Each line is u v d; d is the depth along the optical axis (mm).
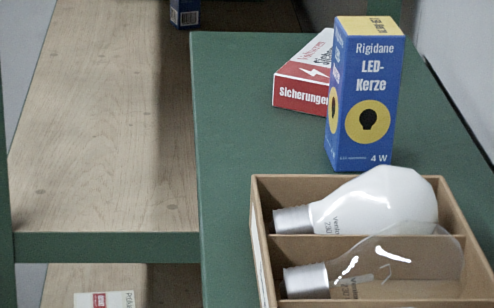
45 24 2037
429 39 1012
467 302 538
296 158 757
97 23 1773
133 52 1654
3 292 1169
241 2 1913
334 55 731
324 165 748
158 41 1705
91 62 1607
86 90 1505
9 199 1115
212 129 796
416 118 832
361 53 698
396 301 535
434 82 904
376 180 605
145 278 1741
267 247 571
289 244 592
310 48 883
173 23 1774
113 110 1444
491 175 745
